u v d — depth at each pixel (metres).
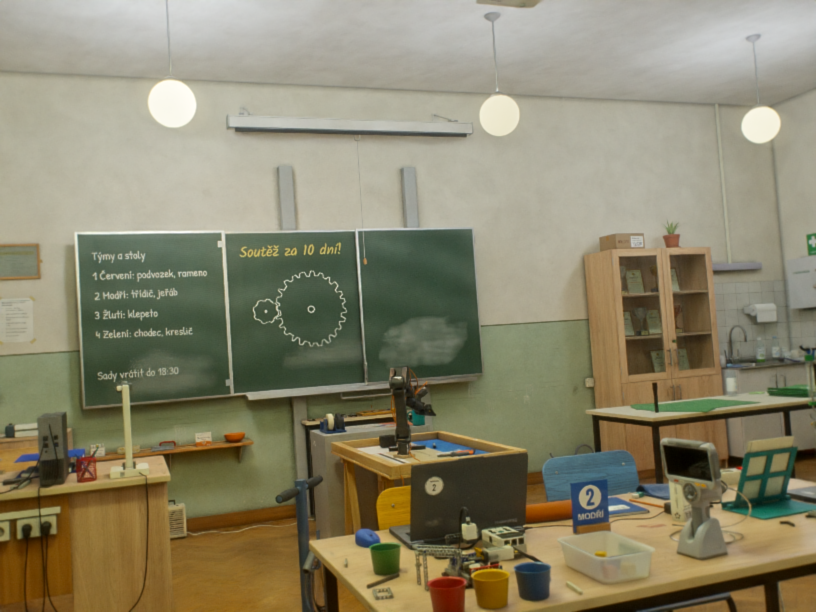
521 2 3.595
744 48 6.003
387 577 1.794
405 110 6.446
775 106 7.640
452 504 2.055
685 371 6.658
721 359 6.958
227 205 5.920
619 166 7.097
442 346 6.278
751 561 1.758
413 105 6.472
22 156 5.476
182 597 4.147
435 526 2.053
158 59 5.435
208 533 5.593
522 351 6.655
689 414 4.695
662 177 7.244
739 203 7.519
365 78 6.107
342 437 4.654
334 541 2.190
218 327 5.684
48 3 4.484
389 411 5.996
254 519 5.817
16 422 5.355
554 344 6.760
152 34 5.009
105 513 3.394
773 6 5.229
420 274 6.256
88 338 5.364
